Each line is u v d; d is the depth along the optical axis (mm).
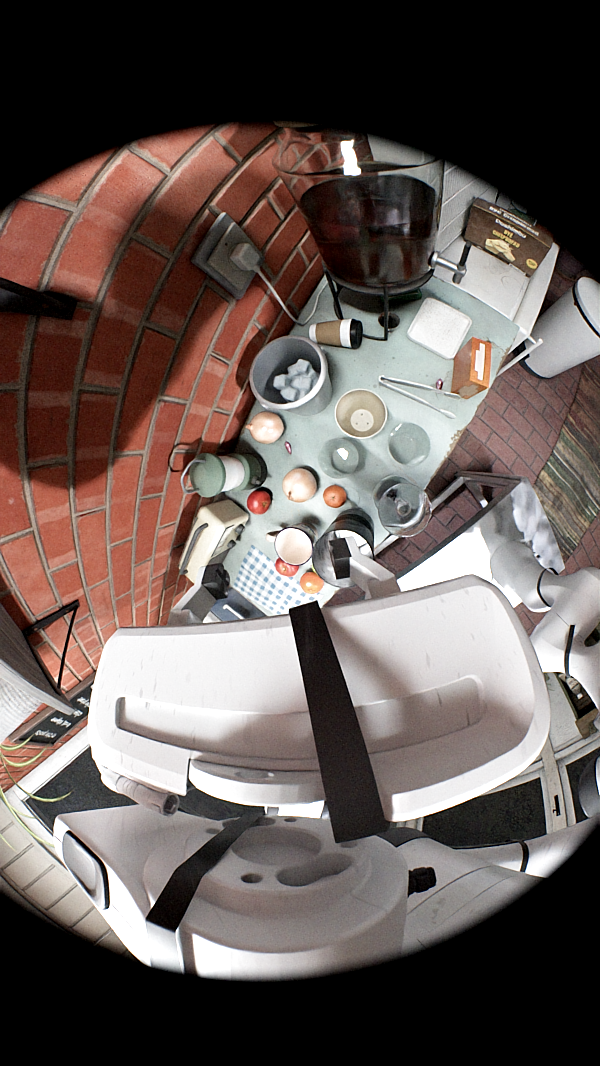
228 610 1177
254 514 601
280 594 630
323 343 329
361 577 102
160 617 864
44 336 90
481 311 147
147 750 54
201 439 439
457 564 539
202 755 52
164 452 375
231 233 99
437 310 197
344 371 358
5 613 202
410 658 56
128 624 653
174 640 88
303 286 265
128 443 294
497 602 52
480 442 753
